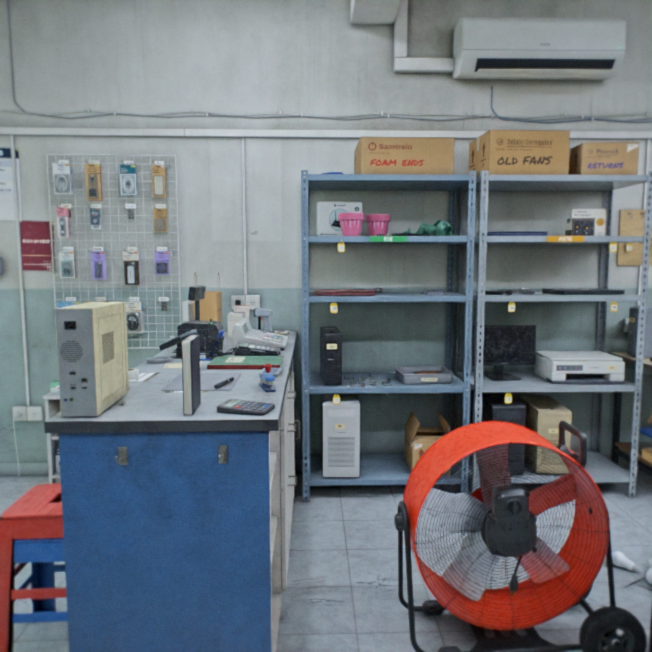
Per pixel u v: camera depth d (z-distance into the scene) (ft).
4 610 6.057
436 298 10.138
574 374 10.828
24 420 11.560
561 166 10.122
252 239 11.403
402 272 11.569
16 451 11.388
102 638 5.314
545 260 11.633
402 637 6.693
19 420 11.556
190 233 11.353
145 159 11.172
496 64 10.600
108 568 5.242
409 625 6.235
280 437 6.803
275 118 11.164
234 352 8.218
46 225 11.245
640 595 7.547
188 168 11.216
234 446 5.155
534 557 6.647
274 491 6.865
